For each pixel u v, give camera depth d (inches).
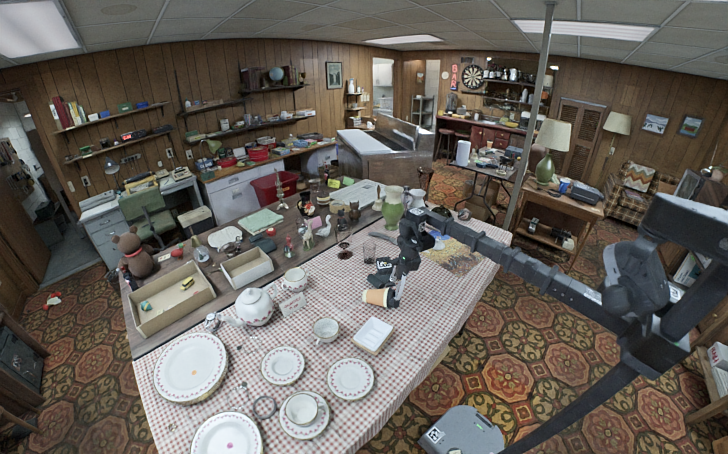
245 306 32.62
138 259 40.22
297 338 33.25
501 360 56.08
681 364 42.95
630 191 108.69
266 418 23.84
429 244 29.12
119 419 41.99
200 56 95.70
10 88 50.27
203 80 101.59
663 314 12.13
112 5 38.87
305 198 58.75
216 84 106.73
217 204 109.20
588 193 66.36
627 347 13.18
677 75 76.38
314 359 30.50
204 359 28.79
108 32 53.39
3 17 25.90
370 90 180.98
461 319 36.61
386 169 91.73
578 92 116.83
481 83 156.76
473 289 39.66
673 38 44.95
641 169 99.63
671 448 29.26
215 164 118.53
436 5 67.29
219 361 28.18
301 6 69.12
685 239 8.00
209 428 21.49
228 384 27.02
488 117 165.13
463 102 173.97
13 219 72.20
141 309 36.30
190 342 30.34
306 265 46.55
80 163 76.86
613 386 14.50
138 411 44.49
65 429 37.05
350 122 174.42
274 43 117.42
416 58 182.34
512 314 68.10
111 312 69.59
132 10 44.81
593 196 65.45
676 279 64.95
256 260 47.89
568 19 56.83
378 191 61.91
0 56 38.84
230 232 54.42
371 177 92.09
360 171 93.22
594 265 82.79
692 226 7.63
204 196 111.44
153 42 78.00
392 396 26.02
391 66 231.74
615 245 11.75
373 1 66.84
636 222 98.89
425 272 43.90
